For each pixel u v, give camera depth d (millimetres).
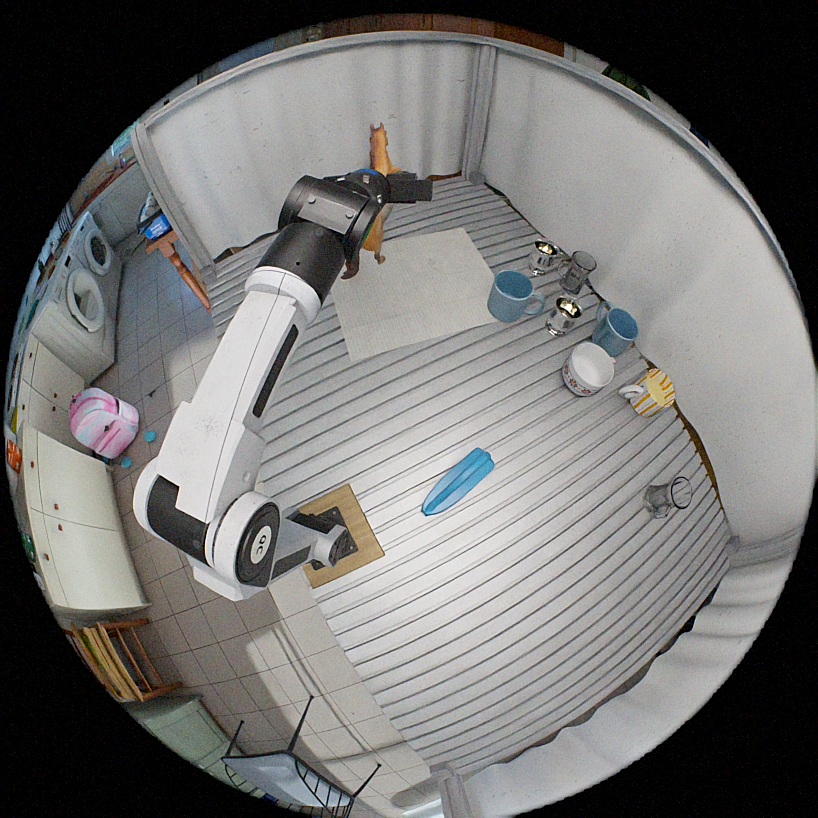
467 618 546
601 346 701
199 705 972
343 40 328
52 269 957
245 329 198
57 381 1188
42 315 888
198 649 1179
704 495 621
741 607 362
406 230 840
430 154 855
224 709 1065
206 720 914
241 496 192
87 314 1374
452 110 699
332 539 415
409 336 727
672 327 599
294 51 313
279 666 1189
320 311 750
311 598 1305
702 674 289
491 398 682
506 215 874
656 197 456
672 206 437
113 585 992
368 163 790
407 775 976
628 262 640
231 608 1269
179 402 1591
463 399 681
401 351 715
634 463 638
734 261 354
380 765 996
